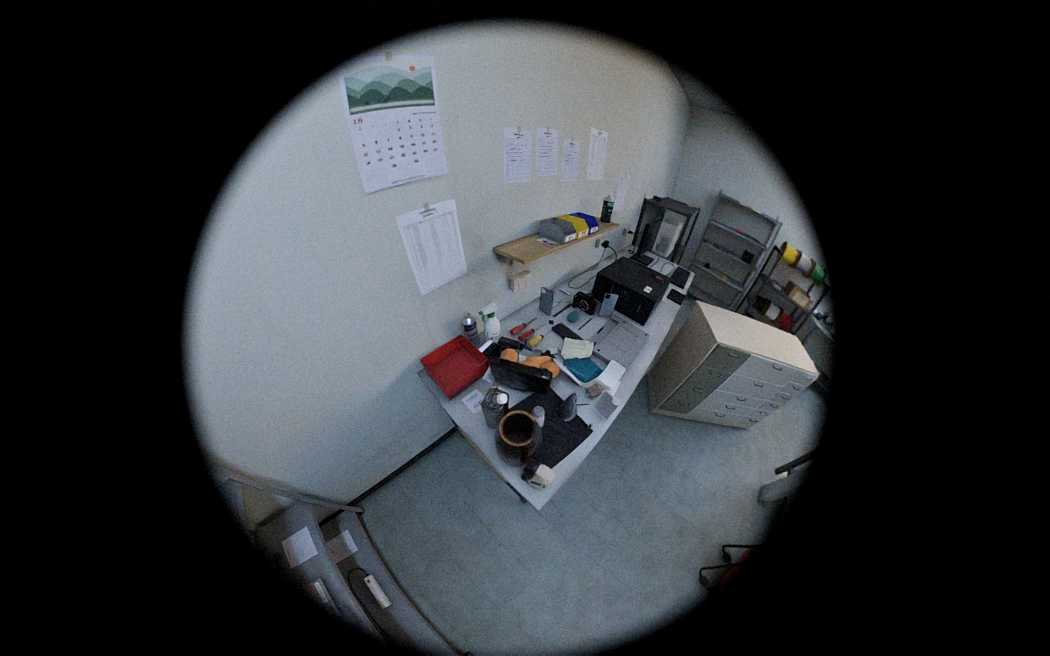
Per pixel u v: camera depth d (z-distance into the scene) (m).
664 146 1.445
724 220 1.971
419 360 0.927
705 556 0.759
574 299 1.213
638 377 0.907
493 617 0.694
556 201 0.963
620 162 1.125
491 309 0.900
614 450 1.403
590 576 0.843
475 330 0.963
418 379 0.984
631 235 1.963
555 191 0.917
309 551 0.520
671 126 1.324
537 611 0.717
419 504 1.167
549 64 0.456
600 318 1.188
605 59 0.527
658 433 1.455
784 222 1.315
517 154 0.668
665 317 1.201
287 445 0.593
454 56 0.311
